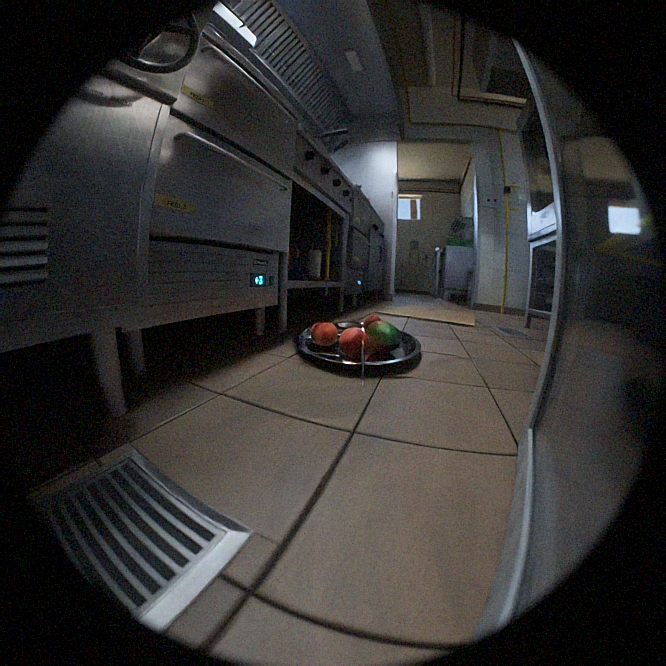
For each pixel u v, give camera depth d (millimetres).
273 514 191
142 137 220
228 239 584
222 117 451
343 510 201
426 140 2369
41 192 124
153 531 139
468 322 1433
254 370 559
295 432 334
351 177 2749
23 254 124
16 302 125
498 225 2226
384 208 2684
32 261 136
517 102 1690
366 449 300
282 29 995
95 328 226
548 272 1291
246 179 597
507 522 157
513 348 846
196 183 450
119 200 224
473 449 284
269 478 240
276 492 220
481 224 2303
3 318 111
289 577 127
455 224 4453
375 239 2246
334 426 355
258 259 779
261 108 565
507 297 2335
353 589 118
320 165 1029
